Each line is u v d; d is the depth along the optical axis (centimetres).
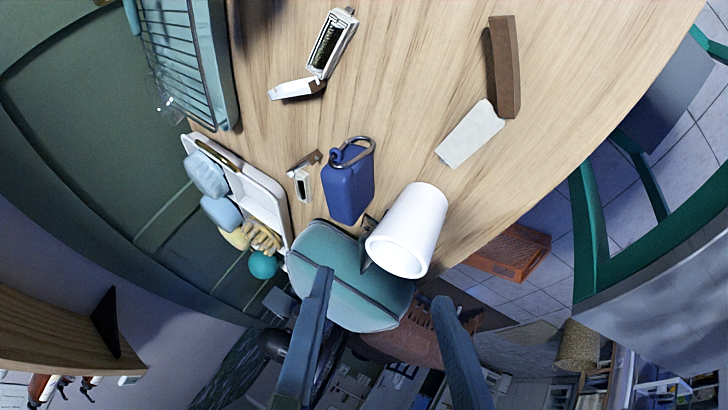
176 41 20.3
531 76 9.0
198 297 69.7
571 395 168.5
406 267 18.0
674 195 41.9
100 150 23.9
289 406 6.9
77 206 22.3
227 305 94.4
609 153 57.5
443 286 192.0
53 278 19.8
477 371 10.6
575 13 5.5
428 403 601.3
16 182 10.8
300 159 25.3
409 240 14.9
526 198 14.1
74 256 24.1
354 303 27.4
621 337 13.3
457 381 10.7
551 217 92.7
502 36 7.4
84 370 17.2
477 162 14.6
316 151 22.3
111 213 30.2
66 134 17.1
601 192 68.4
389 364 291.5
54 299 20.1
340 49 13.4
